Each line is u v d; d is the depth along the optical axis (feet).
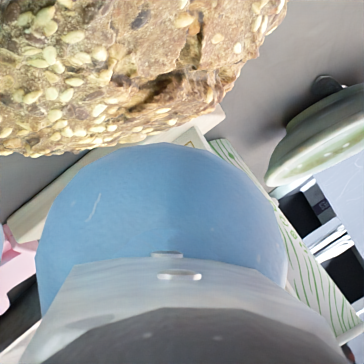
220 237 0.199
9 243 1.310
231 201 0.206
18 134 0.686
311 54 1.346
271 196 7.447
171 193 0.202
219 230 0.200
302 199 8.283
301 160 1.779
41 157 1.140
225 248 0.199
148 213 0.199
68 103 0.654
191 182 0.205
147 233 0.197
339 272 8.040
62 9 0.594
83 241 0.200
